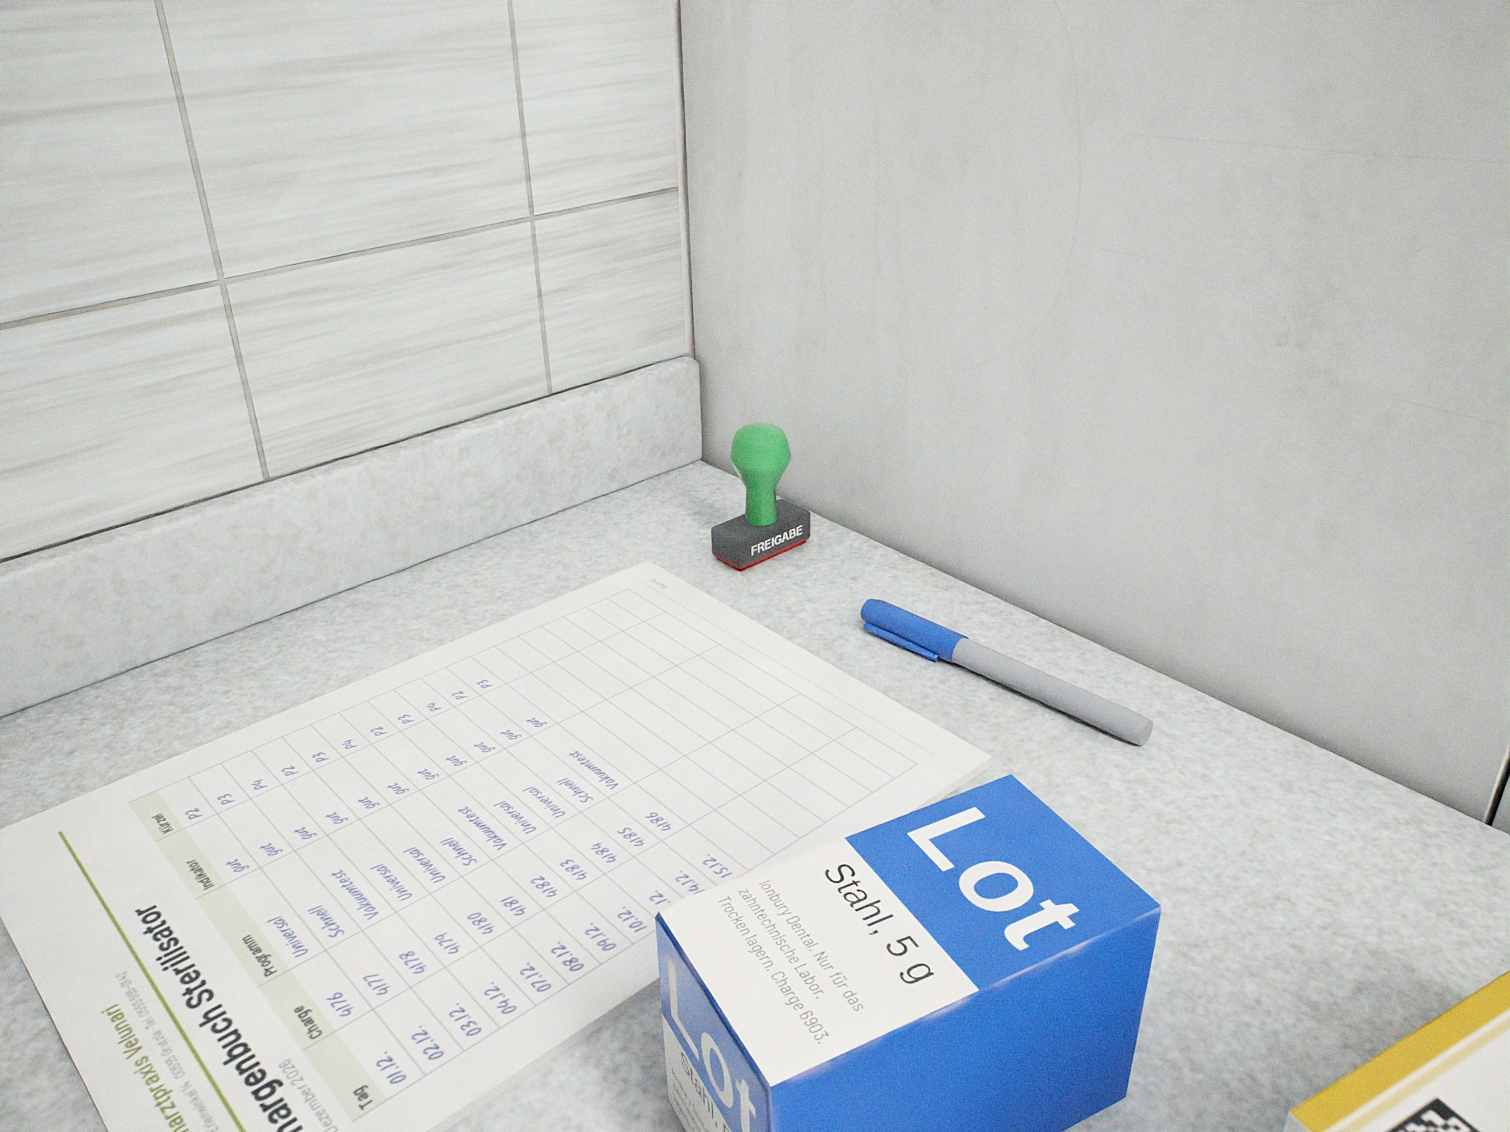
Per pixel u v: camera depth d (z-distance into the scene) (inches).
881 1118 11.23
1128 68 17.55
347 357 22.06
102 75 18.00
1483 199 14.75
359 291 21.77
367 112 20.76
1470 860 16.44
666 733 18.90
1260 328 17.38
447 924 15.51
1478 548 16.16
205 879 16.29
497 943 15.22
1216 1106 13.24
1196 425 18.65
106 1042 14.02
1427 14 14.54
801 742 18.65
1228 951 15.13
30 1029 14.40
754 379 26.14
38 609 19.55
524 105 22.62
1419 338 15.83
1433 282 15.48
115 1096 13.39
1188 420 18.73
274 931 15.46
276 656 21.27
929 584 23.05
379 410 22.84
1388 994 14.51
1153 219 18.04
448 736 18.93
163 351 19.93
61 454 19.45
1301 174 16.25
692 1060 12.13
